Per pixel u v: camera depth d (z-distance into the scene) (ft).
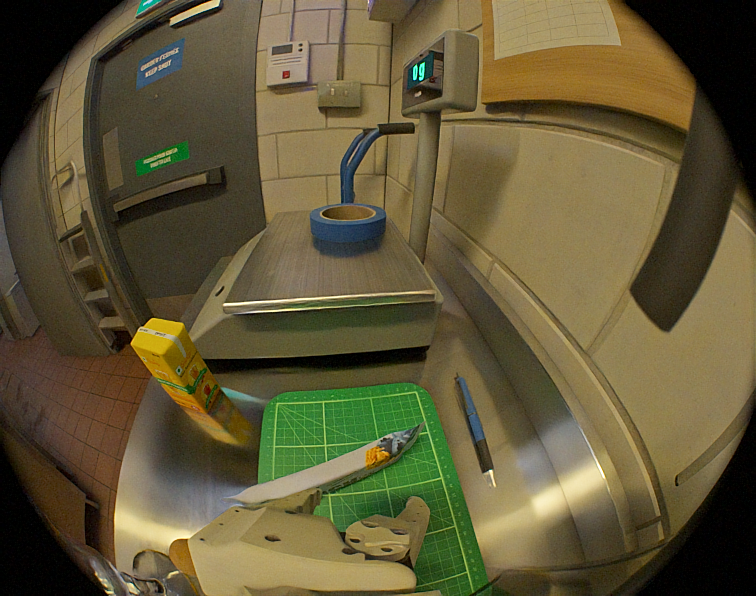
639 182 0.303
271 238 1.083
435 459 0.639
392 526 0.188
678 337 0.244
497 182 0.958
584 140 0.440
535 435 0.674
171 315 4.221
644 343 0.358
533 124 0.638
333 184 3.129
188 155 2.556
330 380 0.887
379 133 1.624
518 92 0.587
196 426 0.662
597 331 0.534
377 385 0.865
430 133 0.827
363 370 0.931
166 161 2.483
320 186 3.117
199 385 0.678
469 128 1.064
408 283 0.794
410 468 0.618
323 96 2.244
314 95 2.308
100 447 2.023
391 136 2.635
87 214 2.044
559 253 0.677
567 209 0.603
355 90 2.247
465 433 0.715
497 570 0.318
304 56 1.835
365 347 0.922
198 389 0.671
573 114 0.434
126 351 4.023
